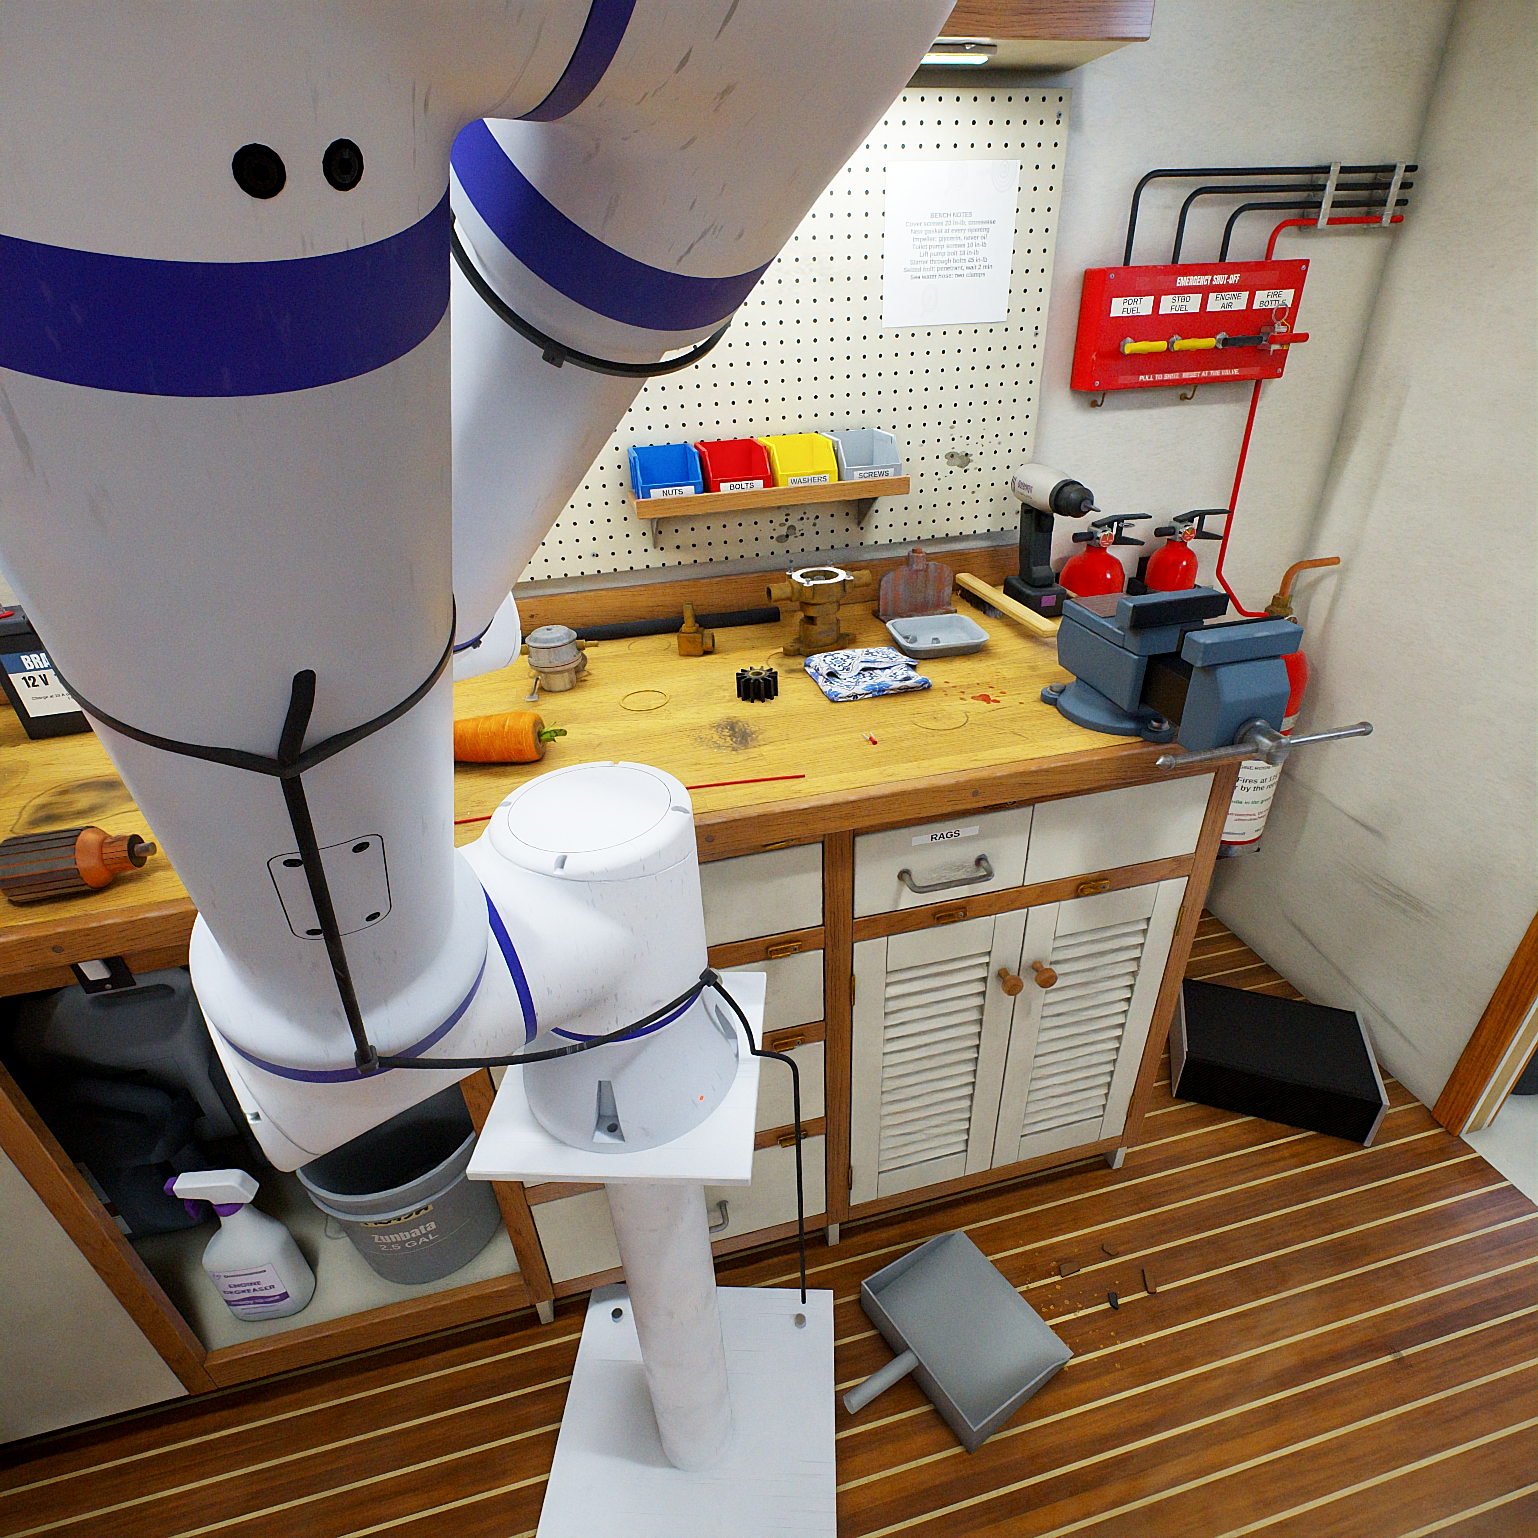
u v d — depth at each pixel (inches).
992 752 37.98
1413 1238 53.28
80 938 29.82
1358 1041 61.54
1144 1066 51.83
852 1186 50.42
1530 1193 55.55
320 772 10.66
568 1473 43.86
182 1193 42.14
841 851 38.03
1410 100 50.63
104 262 5.49
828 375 49.17
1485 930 55.36
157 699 9.00
